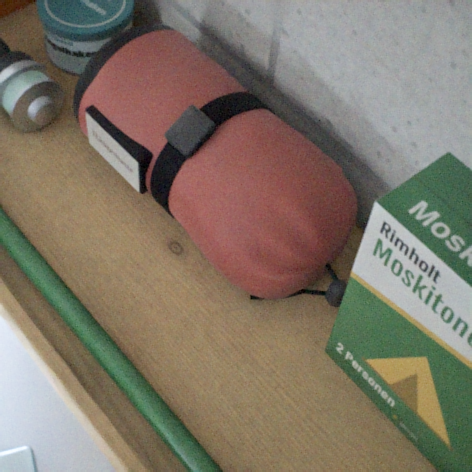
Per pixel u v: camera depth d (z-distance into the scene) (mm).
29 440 1205
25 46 705
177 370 529
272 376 531
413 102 500
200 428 506
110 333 542
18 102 608
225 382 526
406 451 506
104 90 567
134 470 472
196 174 528
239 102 551
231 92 562
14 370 1271
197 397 518
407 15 466
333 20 521
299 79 584
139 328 545
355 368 519
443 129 491
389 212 404
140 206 608
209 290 567
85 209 603
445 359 429
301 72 578
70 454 1197
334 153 597
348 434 510
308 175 516
